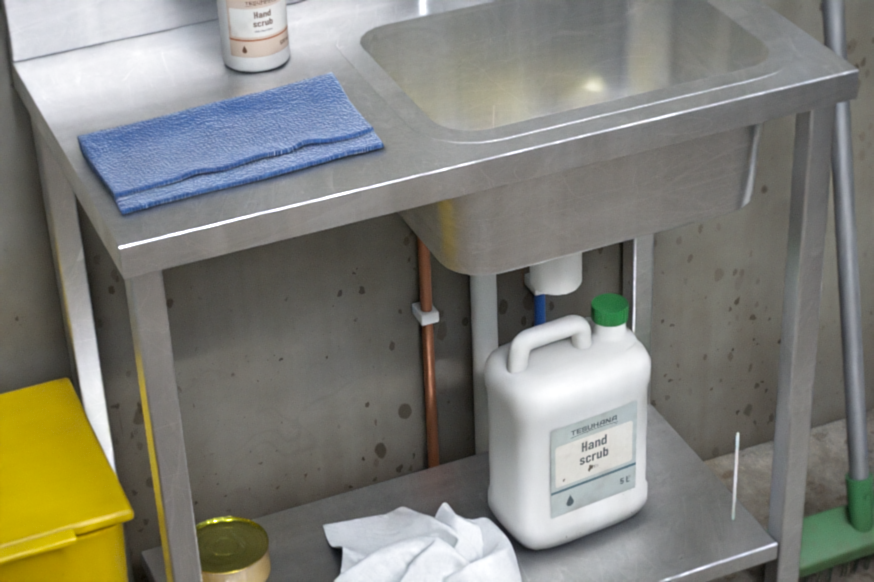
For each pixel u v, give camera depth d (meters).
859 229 2.842
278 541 2.485
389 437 2.684
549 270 2.314
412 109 2.057
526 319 2.679
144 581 2.638
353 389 2.620
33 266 2.343
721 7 2.238
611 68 2.380
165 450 2.007
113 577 2.199
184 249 1.877
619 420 2.392
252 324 2.506
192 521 2.065
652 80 2.391
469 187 1.973
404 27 2.247
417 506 2.533
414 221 2.181
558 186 2.087
